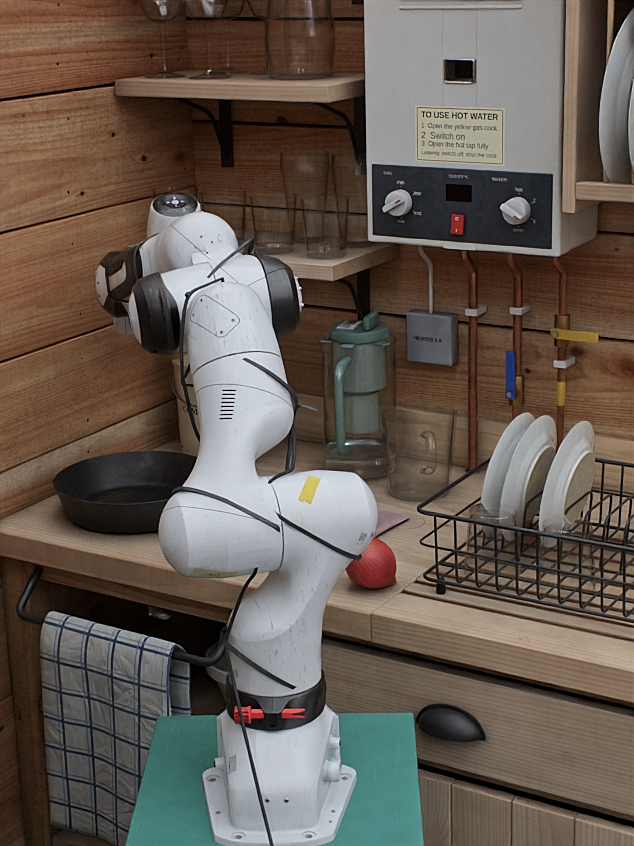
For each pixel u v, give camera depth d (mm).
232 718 1820
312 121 2673
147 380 2785
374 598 2149
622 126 2145
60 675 2360
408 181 2413
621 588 2159
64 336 2573
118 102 2613
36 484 2563
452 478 2618
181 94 2524
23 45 2401
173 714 2331
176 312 1900
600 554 2169
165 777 1906
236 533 1728
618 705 2173
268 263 1955
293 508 1751
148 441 2814
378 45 2380
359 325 2610
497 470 2202
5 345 2453
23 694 2555
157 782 1895
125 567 2317
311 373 2814
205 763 1936
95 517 2391
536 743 2031
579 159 2204
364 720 2032
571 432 2172
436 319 2608
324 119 2660
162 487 2597
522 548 2232
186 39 2755
